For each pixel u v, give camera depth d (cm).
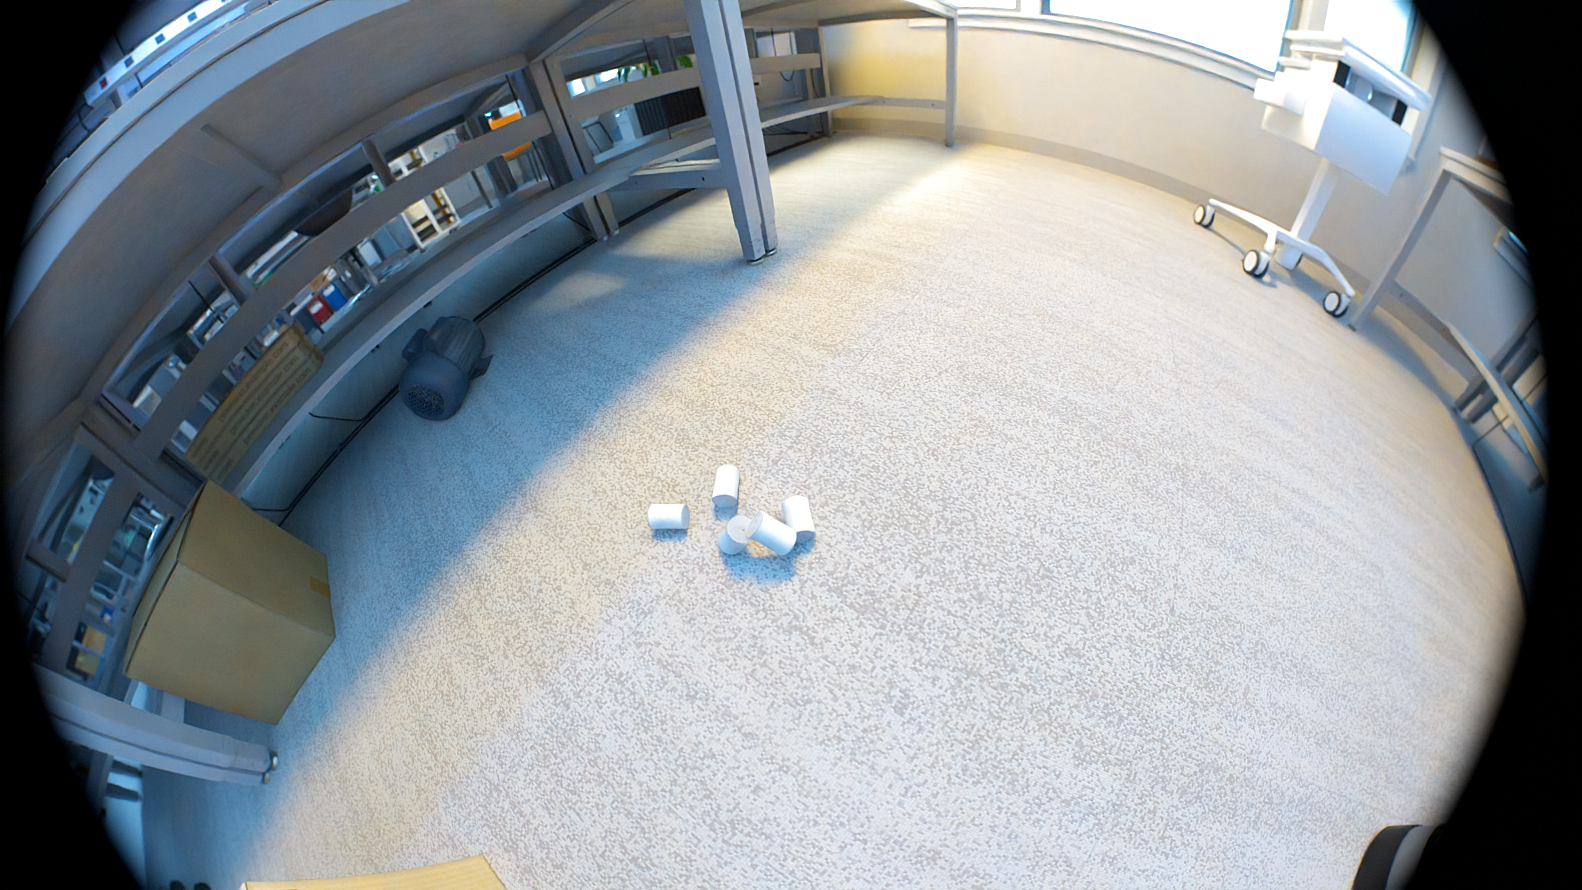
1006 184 127.8
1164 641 30.9
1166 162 118.3
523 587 50.3
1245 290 70.0
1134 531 40.6
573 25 61.6
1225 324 61.8
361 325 73.7
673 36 117.8
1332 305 54.4
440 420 82.3
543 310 107.8
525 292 122.5
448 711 38.1
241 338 47.2
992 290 78.6
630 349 83.4
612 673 41.5
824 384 66.8
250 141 20.4
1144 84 98.3
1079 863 19.0
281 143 29.7
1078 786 24.6
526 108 96.5
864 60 181.4
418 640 45.4
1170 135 107.0
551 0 45.9
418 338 75.5
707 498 56.0
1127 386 55.8
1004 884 20.2
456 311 132.0
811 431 60.8
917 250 93.9
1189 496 40.9
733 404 67.1
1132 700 28.3
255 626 30.1
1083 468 48.3
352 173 92.8
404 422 86.5
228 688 22.9
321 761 29.2
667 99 219.7
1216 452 43.5
